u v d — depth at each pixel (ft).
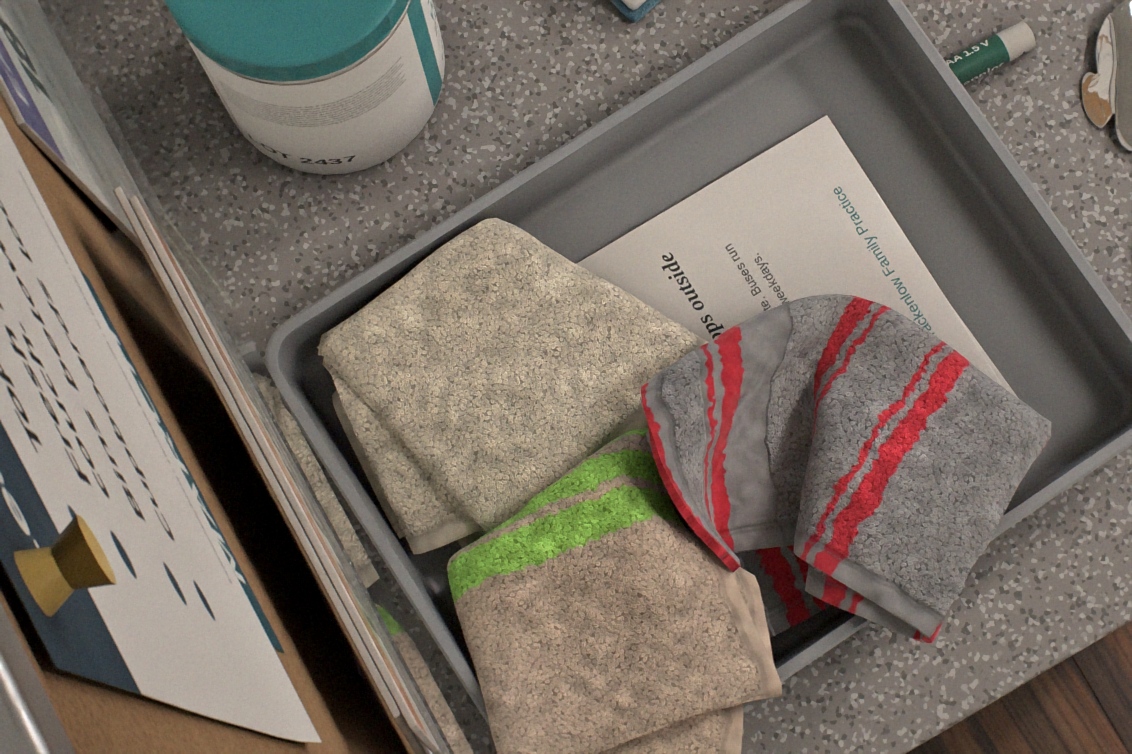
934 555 3.575
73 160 2.309
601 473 3.620
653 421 3.580
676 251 3.848
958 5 3.974
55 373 1.425
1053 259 3.805
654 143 3.905
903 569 3.577
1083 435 3.807
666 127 3.904
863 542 3.589
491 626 3.600
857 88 3.930
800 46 3.942
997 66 3.920
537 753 3.500
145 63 3.937
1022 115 3.933
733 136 3.910
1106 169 3.914
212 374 2.058
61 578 0.991
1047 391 3.822
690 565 3.582
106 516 1.321
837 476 3.618
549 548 3.601
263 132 3.727
